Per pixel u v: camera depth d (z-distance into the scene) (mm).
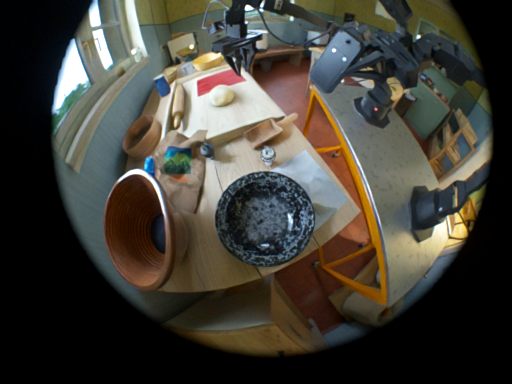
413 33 1009
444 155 851
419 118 1393
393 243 166
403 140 392
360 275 445
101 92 276
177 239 143
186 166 364
